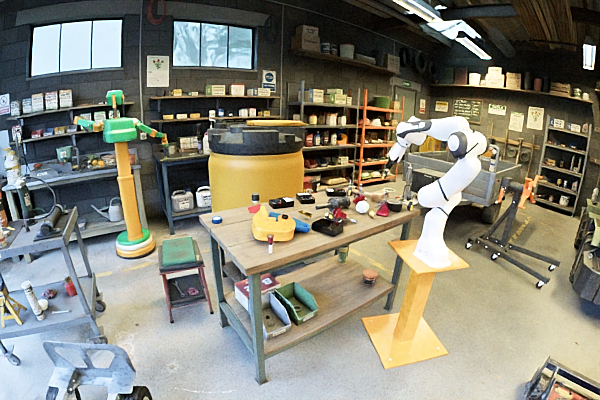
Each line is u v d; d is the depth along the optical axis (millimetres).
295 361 1451
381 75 5043
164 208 3142
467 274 2278
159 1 2583
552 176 4200
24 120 2121
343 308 1574
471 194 2894
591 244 1639
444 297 1983
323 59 4175
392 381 1292
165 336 1553
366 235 1403
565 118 3735
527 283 2046
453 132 1040
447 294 2017
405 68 5415
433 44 5813
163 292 1982
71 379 866
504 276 2196
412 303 1449
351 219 1396
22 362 1045
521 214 3857
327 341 1605
